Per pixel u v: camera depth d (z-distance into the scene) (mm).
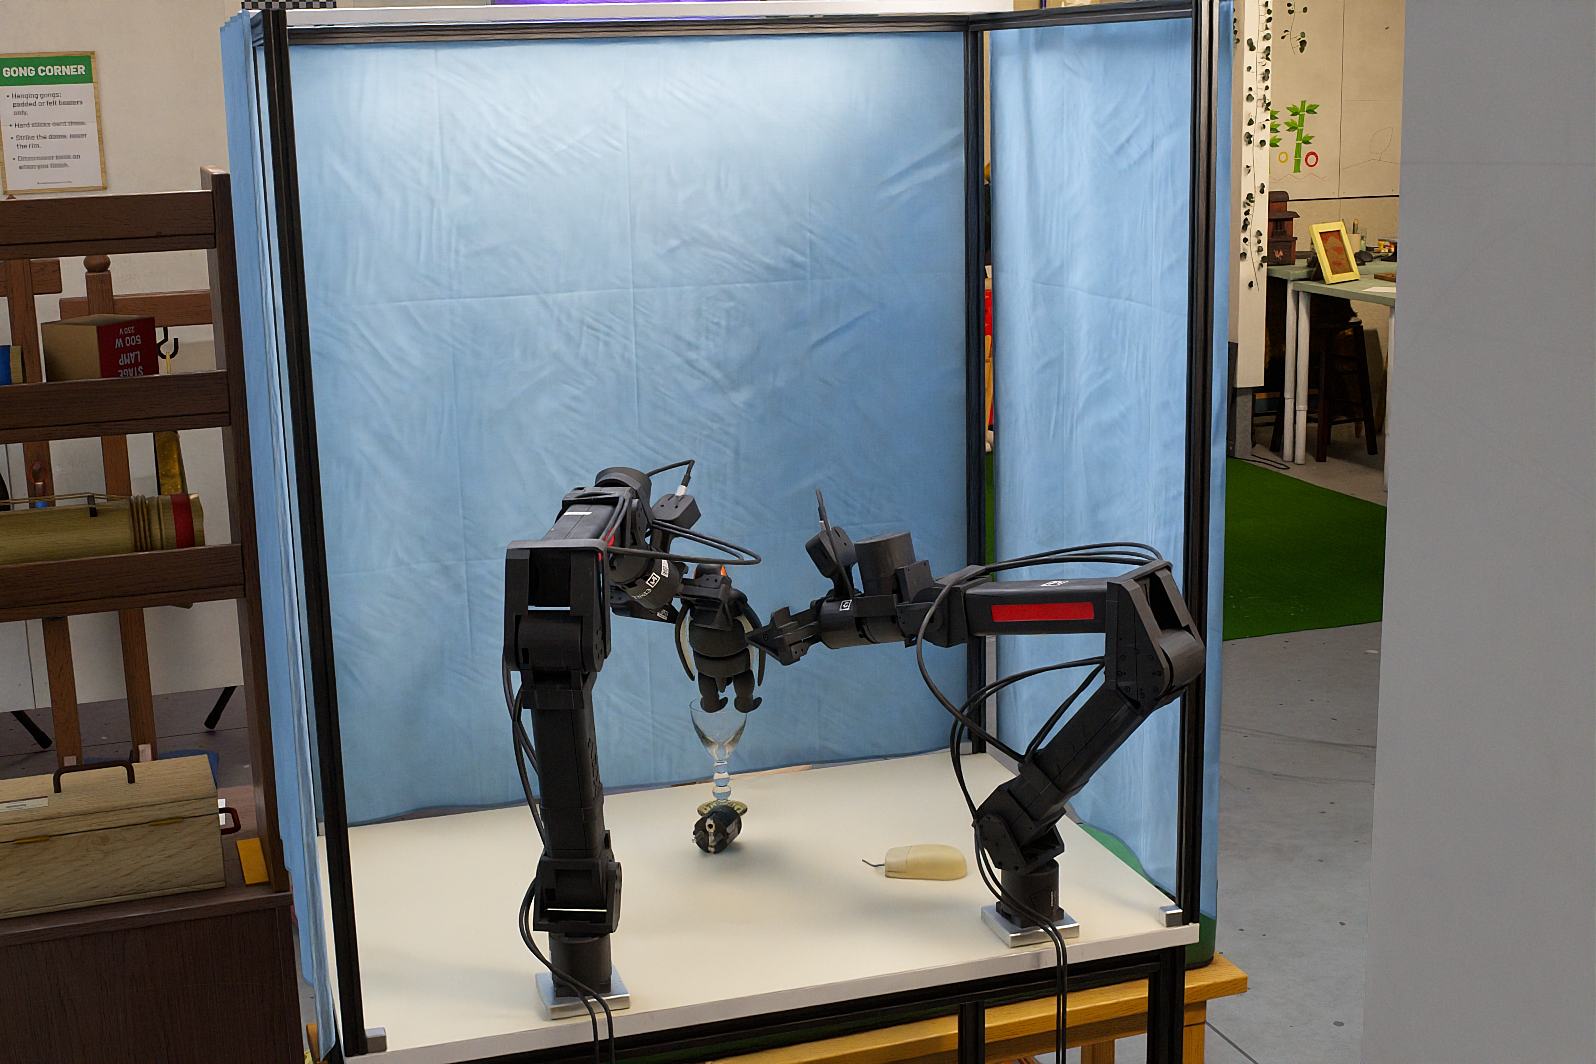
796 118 2484
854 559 2218
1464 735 269
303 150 2325
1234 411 9287
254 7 4689
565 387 2476
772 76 2464
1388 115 10747
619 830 2462
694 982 2044
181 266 4754
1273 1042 3759
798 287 2531
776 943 2132
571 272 2448
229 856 2644
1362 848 4677
